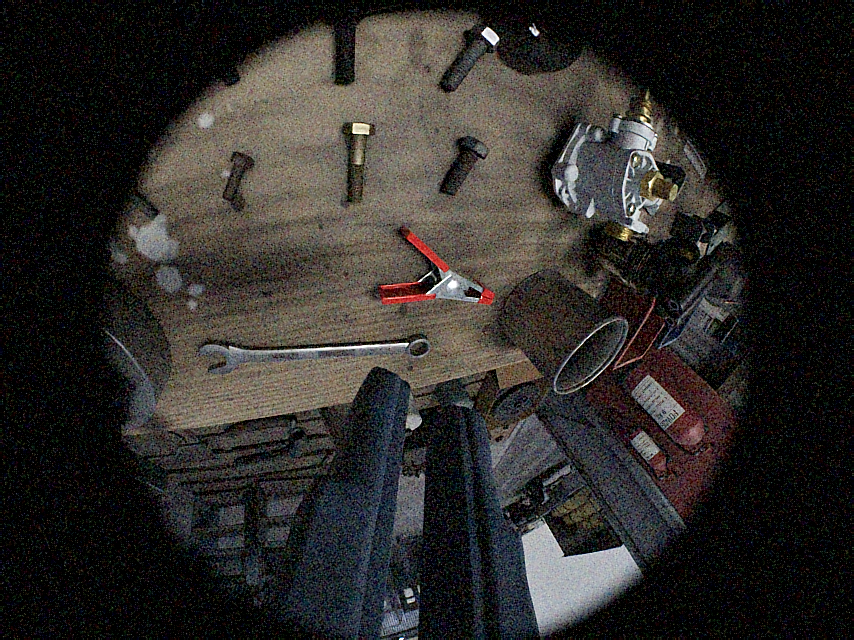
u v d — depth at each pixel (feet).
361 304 0.721
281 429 3.639
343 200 0.536
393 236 0.630
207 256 0.489
